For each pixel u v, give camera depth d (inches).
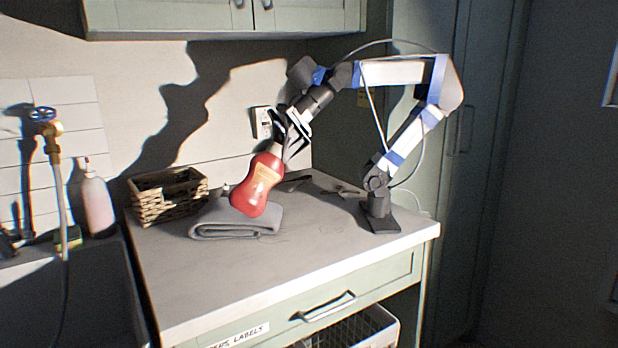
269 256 30.63
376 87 39.66
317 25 35.93
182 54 42.07
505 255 57.98
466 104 45.52
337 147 48.47
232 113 47.24
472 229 55.25
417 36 38.48
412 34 38.03
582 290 49.07
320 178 50.15
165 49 40.97
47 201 38.64
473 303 61.57
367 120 42.06
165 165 44.47
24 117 35.67
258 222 33.28
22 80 34.82
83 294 38.26
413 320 40.83
